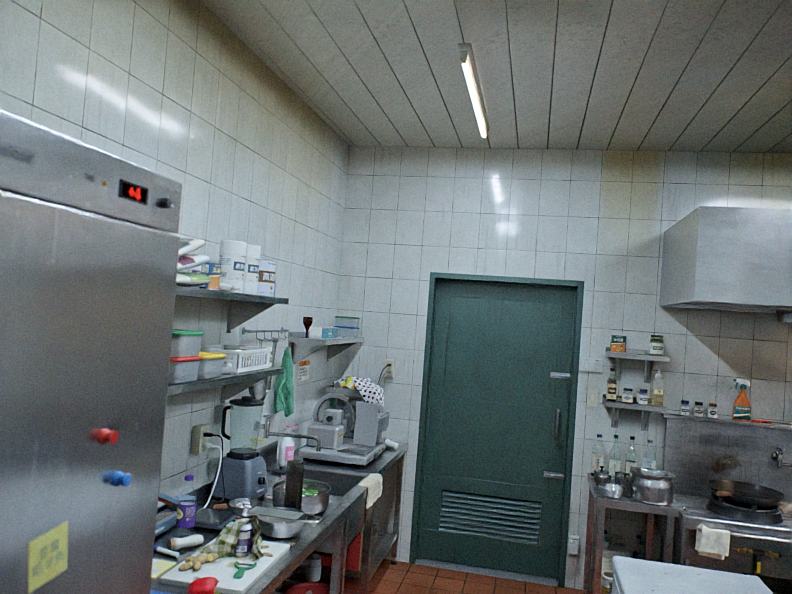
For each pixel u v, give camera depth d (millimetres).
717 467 4089
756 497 3755
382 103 3737
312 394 4301
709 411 4096
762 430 4045
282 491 2831
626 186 4319
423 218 4604
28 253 862
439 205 4584
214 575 2054
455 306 4637
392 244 4644
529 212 4448
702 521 3435
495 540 4504
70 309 947
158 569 2095
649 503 3559
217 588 1974
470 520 4569
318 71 3316
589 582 4152
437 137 4354
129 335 1089
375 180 4692
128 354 1090
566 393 4448
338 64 3197
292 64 3241
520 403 4510
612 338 4148
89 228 975
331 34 2857
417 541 4578
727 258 3289
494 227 4494
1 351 829
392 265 4637
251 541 2238
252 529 2239
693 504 3781
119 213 1048
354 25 2751
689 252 3483
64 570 971
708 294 3301
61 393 940
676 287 3748
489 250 4494
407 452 4553
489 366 4567
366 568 3526
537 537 4455
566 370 4455
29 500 893
